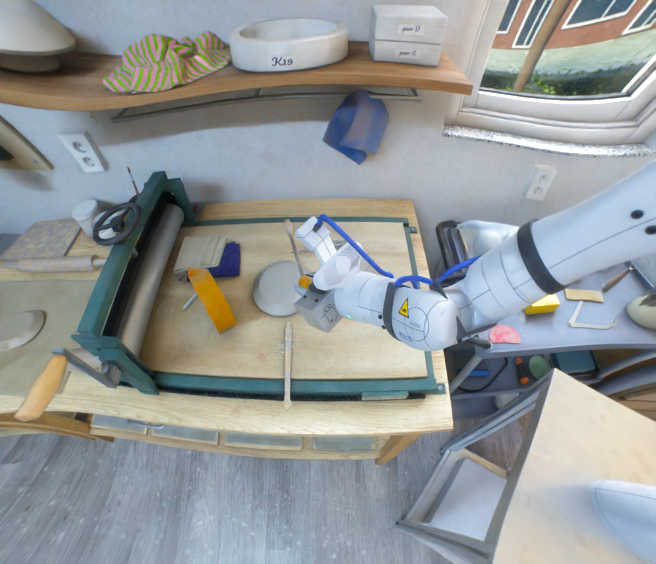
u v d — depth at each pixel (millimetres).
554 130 853
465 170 958
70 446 1353
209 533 1173
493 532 486
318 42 469
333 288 485
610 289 874
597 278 930
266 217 1002
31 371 703
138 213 607
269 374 677
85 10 602
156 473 1306
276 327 739
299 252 861
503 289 294
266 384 669
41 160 851
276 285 776
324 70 506
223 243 852
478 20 640
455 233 1027
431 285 377
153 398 680
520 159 899
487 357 792
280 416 670
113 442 1373
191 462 1351
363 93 687
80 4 597
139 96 498
